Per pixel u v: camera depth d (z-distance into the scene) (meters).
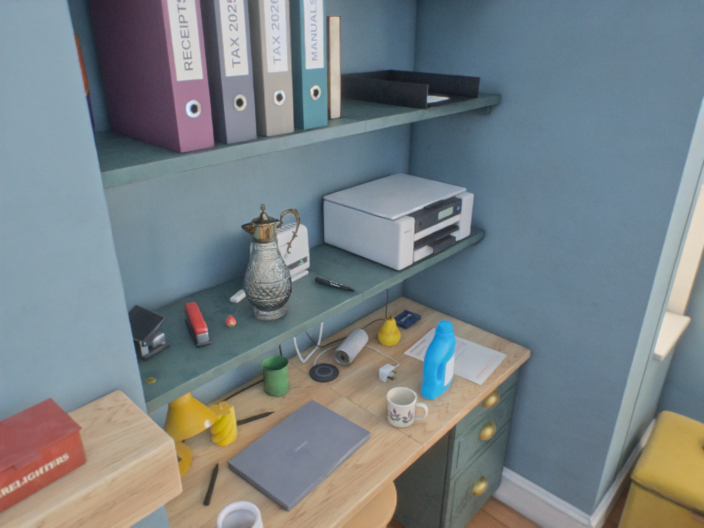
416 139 1.983
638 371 1.801
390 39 1.772
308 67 1.132
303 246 1.548
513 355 1.882
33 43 0.717
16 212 0.761
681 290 2.134
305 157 1.648
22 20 0.701
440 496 1.825
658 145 1.445
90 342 0.900
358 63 1.697
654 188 1.484
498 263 1.903
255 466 1.388
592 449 1.871
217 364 1.171
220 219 1.485
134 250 1.324
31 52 0.718
